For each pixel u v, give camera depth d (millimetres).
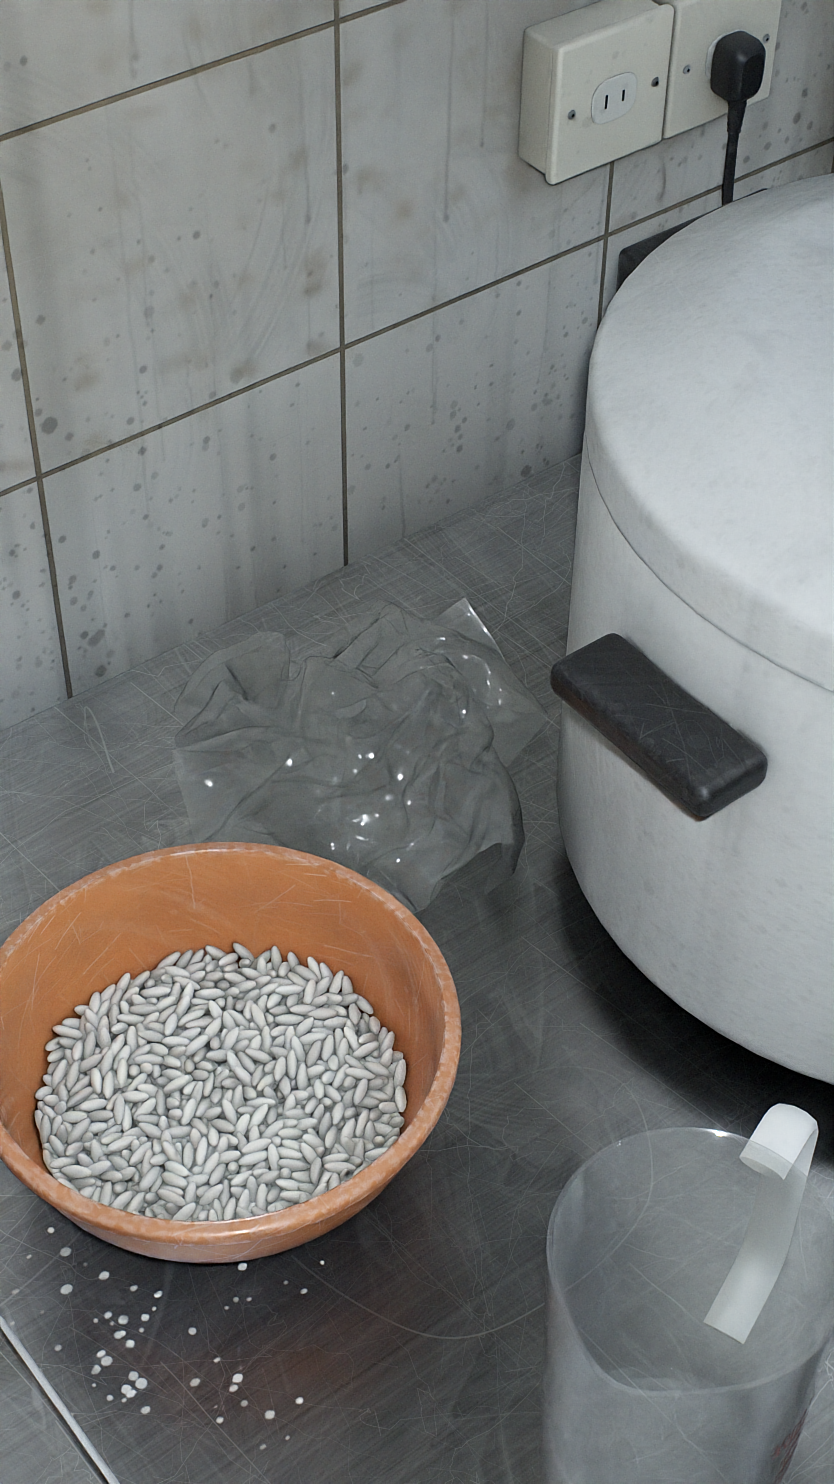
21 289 1094
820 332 932
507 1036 1078
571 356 1396
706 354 931
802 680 871
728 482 885
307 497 1318
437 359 1318
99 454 1192
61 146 1059
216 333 1194
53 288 1106
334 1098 1010
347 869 1040
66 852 1159
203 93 1094
